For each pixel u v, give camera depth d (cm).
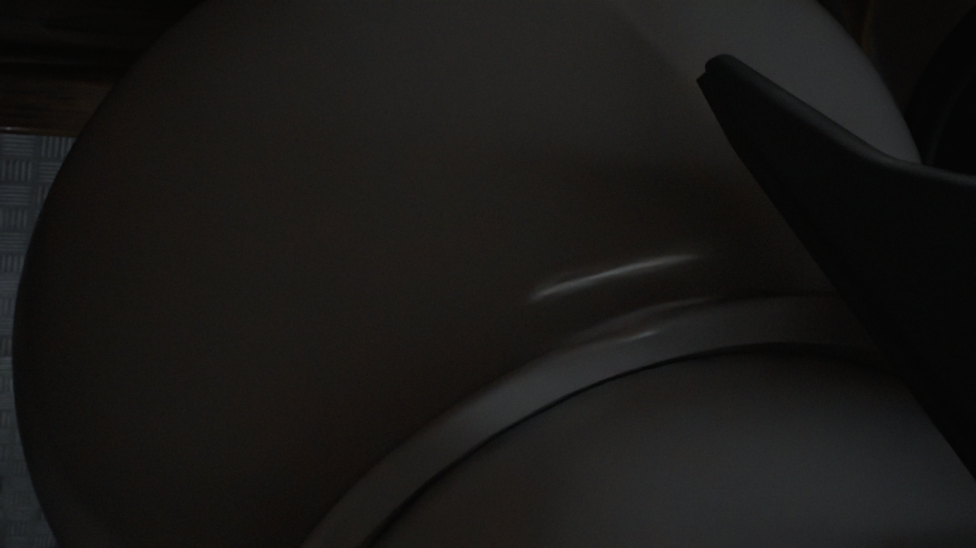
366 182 11.9
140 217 12.7
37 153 150.2
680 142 12.2
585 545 9.9
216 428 12.1
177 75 13.1
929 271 7.5
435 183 11.8
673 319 10.2
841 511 10.3
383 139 12.0
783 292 10.6
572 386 10.2
